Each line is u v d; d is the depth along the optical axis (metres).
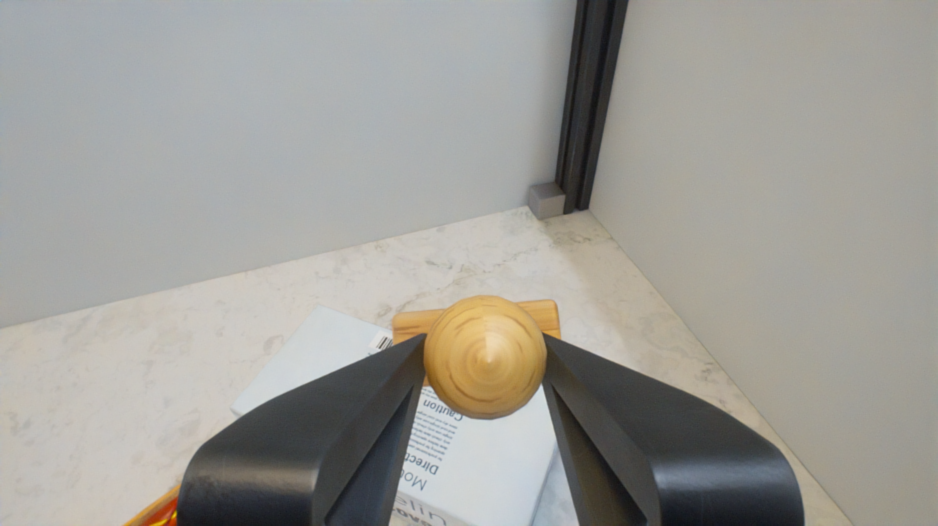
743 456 0.068
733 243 0.452
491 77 0.561
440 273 0.619
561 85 0.598
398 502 0.379
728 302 0.476
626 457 0.076
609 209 0.649
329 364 0.436
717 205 0.459
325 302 0.589
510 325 0.115
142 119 0.472
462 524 0.347
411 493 0.354
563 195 0.672
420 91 0.544
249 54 0.464
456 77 0.547
